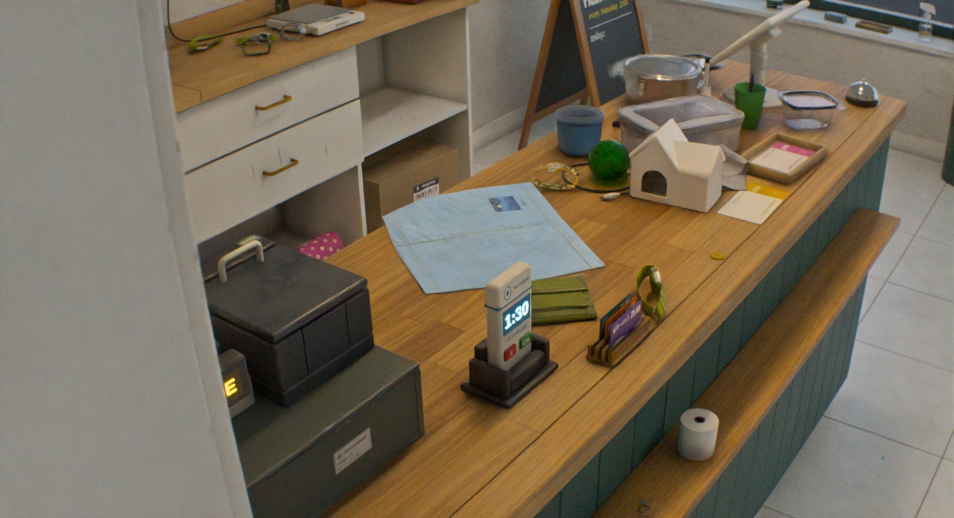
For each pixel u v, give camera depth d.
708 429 1.411
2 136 0.323
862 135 2.058
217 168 2.634
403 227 1.687
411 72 3.639
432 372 1.313
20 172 0.334
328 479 1.064
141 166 0.381
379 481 1.121
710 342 1.548
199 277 0.433
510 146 4.440
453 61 3.494
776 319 1.775
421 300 1.478
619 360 1.322
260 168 2.769
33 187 0.340
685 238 1.637
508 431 1.200
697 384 1.555
